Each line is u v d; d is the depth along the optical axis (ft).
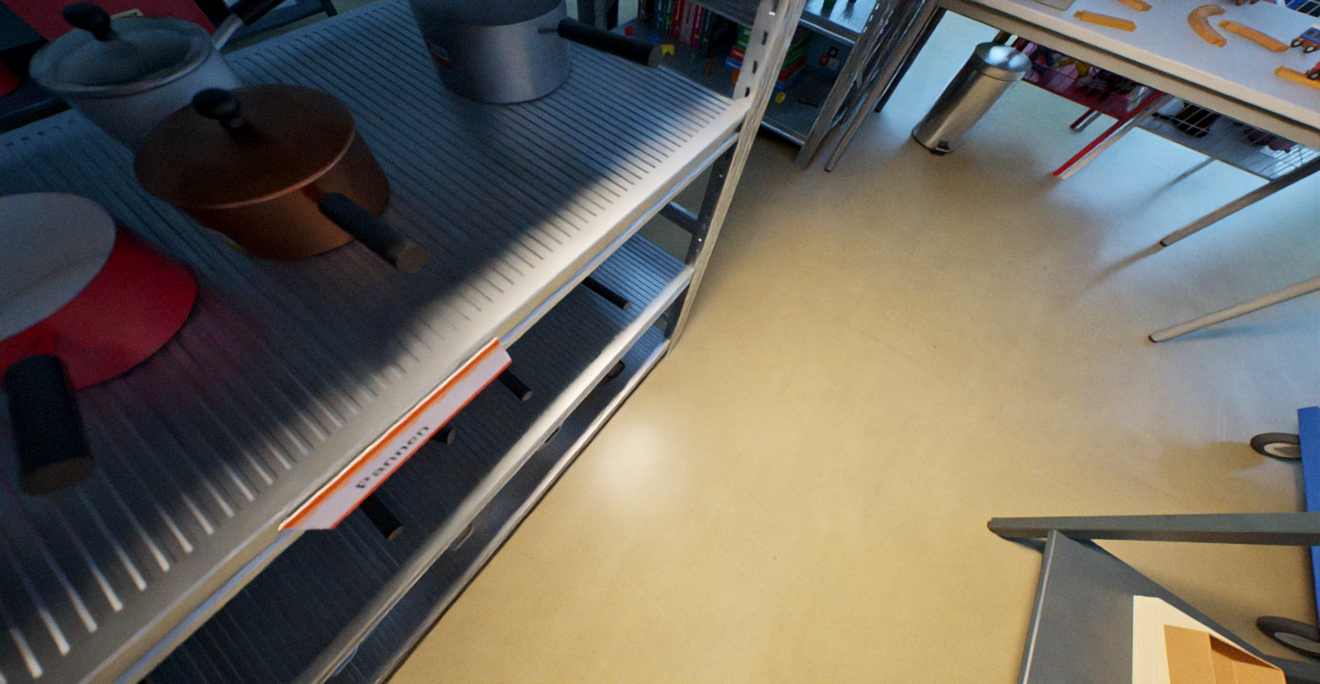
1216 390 4.665
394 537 1.766
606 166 1.499
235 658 1.678
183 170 0.978
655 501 3.614
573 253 1.289
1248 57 3.470
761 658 3.124
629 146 1.575
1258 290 5.517
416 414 1.062
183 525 0.860
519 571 3.277
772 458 3.883
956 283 5.152
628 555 3.392
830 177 5.969
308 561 1.860
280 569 1.842
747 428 4.008
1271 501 4.065
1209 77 3.272
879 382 4.374
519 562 3.307
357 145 1.168
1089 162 6.667
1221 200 6.444
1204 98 3.447
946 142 6.304
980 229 5.676
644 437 3.885
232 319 1.089
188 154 0.991
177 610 0.806
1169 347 4.917
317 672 1.677
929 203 5.860
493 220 1.329
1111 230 5.883
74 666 0.736
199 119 1.048
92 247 1.123
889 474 3.896
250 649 1.695
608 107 1.686
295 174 1.026
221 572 0.842
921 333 4.731
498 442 2.189
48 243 1.066
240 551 0.850
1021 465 4.044
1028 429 4.241
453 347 1.099
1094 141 5.872
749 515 3.619
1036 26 3.753
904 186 6.001
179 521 0.862
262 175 1.002
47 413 0.678
